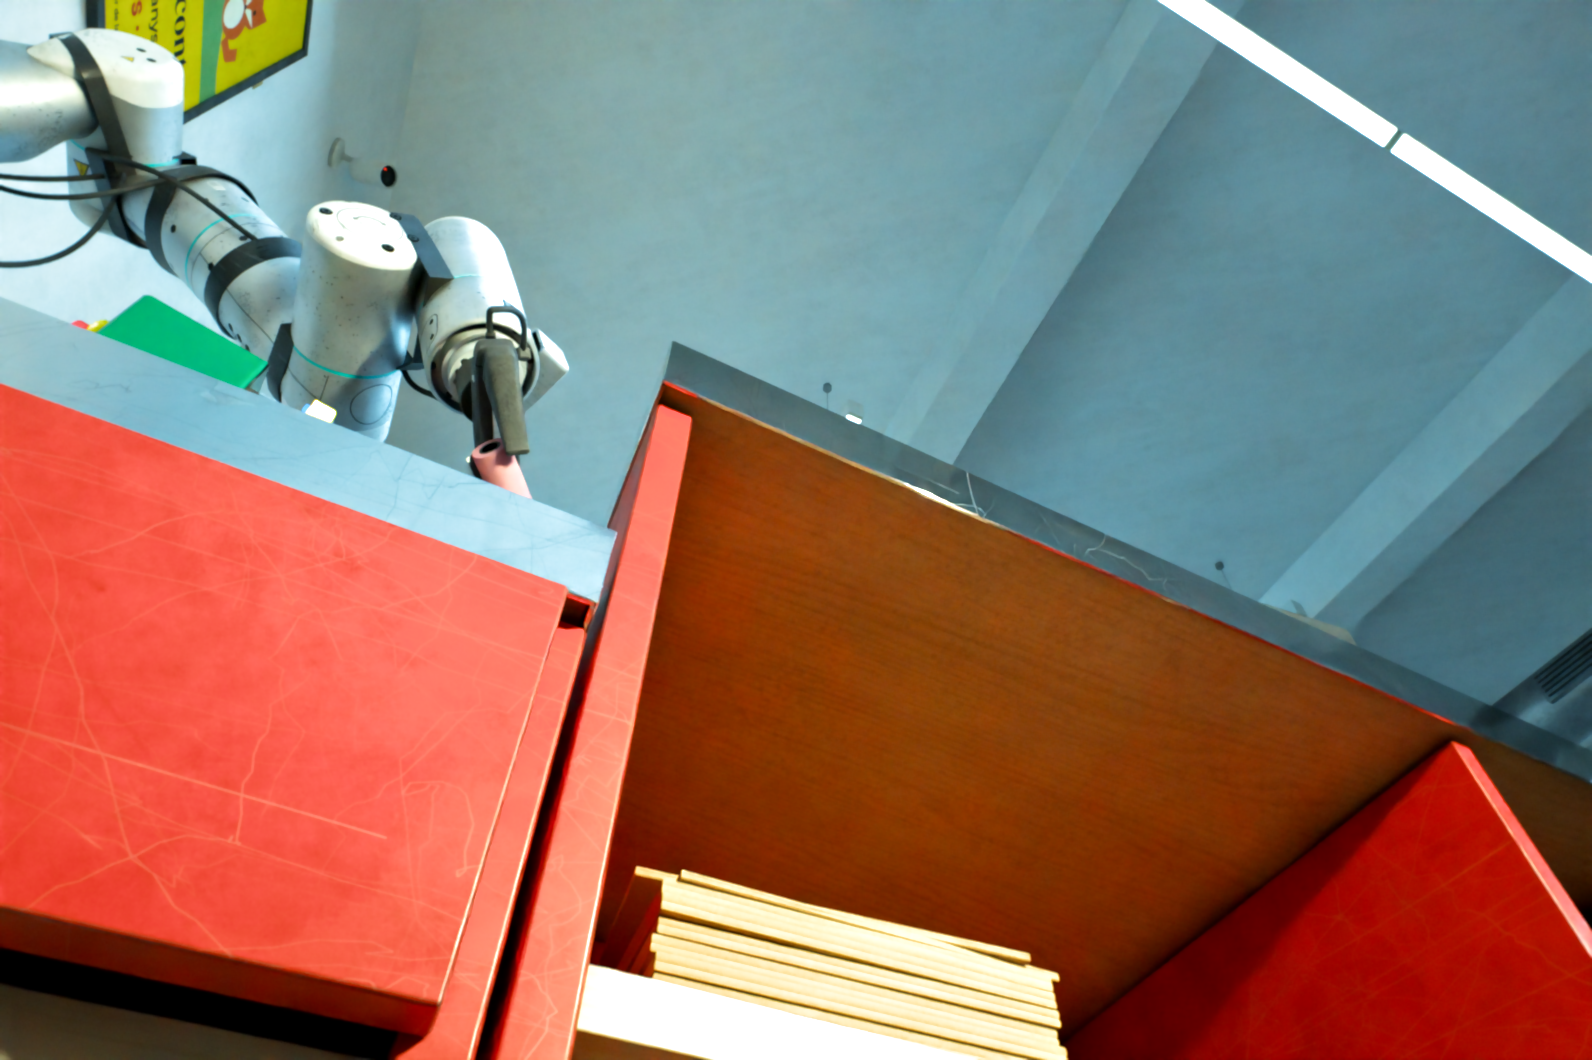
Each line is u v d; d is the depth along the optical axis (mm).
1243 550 3976
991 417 3581
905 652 557
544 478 3738
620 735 301
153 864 200
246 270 853
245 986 200
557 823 270
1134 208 3105
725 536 504
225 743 224
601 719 302
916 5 2744
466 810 241
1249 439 3646
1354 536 3757
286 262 867
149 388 296
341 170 2535
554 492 3779
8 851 189
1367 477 3755
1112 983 790
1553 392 3201
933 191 3068
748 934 345
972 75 2858
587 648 357
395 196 3066
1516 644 4314
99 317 1617
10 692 210
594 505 3819
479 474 667
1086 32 2790
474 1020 224
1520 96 2904
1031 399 3535
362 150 2645
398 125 2889
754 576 521
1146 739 604
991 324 3040
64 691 216
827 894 709
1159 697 581
